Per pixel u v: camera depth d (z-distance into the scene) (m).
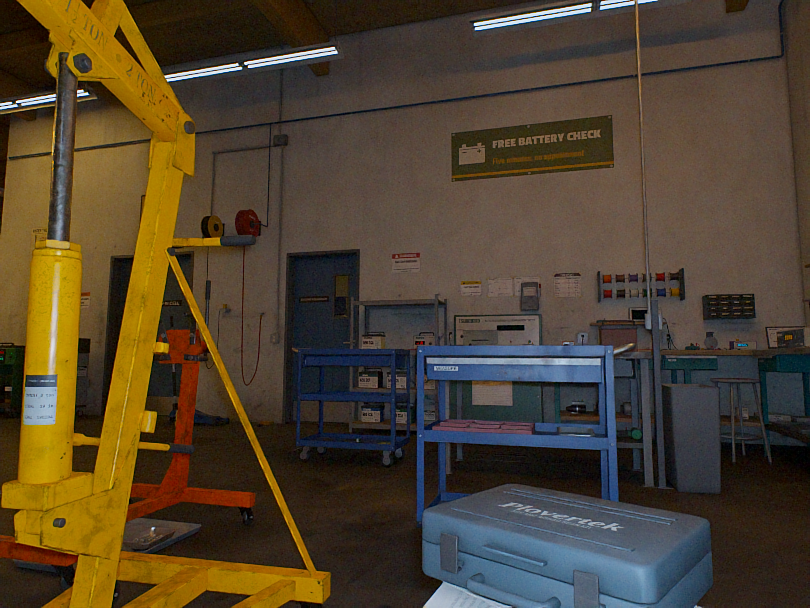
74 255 1.154
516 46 6.425
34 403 1.092
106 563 1.247
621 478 3.733
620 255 5.860
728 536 2.513
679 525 0.762
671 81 5.892
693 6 5.906
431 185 6.551
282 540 2.423
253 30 7.028
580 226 6.009
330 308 6.933
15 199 8.469
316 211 6.956
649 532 0.730
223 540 2.419
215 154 7.487
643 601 0.607
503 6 6.521
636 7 3.847
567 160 6.119
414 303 5.932
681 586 0.674
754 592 1.907
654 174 5.845
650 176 5.854
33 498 1.069
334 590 1.904
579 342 5.847
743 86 5.684
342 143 6.949
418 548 2.331
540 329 5.891
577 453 4.720
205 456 4.477
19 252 8.333
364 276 6.678
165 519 2.728
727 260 5.561
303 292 7.065
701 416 3.356
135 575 1.680
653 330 3.560
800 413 5.248
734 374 5.440
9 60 7.772
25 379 1.104
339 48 6.098
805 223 5.257
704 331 5.555
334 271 6.970
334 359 4.252
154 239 1.433
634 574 0.614
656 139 5.875
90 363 7.733
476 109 6.487
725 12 5.807
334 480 3.622
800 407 5.253
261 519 2.737
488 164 6.374
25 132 8.553
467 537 0.766
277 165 7.189
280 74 7.295
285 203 7.096
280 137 7.150
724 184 5.641
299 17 6.328
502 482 3.591
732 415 4.315
